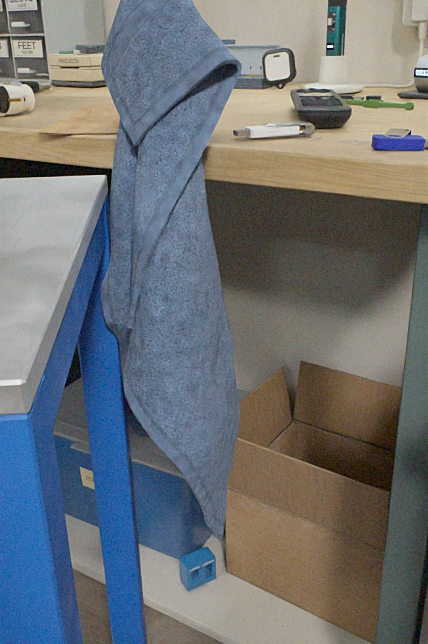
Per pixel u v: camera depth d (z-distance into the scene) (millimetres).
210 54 507
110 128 661
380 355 1234
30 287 357
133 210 556
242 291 1344
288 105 828
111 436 691
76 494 1179
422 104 808
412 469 626
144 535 1131
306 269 1250
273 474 935
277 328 1332
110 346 650
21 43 1200
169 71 514
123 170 561
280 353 1350
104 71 561
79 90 1078
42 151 672
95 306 632
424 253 546
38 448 283
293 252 1251
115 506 728
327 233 1201
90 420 682
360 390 1100
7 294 348
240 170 562
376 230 1151
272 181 550
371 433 1103
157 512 1086
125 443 696
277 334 1337
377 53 1046
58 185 583
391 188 501
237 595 1047
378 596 921
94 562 1118
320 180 528
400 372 1225
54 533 308
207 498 639
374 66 1055
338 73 939
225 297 1372
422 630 980
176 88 512
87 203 522
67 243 427
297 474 906
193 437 587
